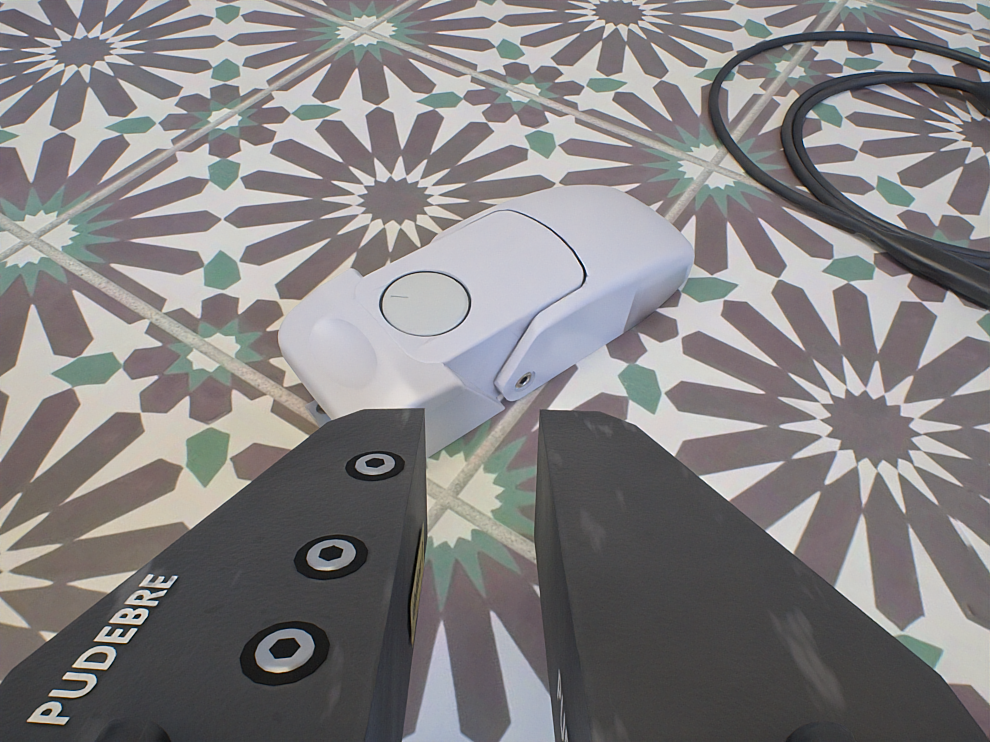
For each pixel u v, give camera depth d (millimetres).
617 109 302
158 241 245
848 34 339
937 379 219
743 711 65
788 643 72
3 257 239
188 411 204
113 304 227
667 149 286
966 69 329
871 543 186
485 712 158
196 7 343
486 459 197
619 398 211
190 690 66
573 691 74
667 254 217
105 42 321
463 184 269
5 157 270
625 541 88
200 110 292
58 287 231
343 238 249
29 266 236
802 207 266
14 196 257
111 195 259
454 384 178
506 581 177
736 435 205
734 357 222
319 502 95
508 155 280
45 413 202
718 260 248
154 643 71
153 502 187
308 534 88
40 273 235
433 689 161
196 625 74
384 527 89
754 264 247
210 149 277
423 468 120
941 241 257
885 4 365
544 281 197
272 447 198
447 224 255
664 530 90
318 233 250
